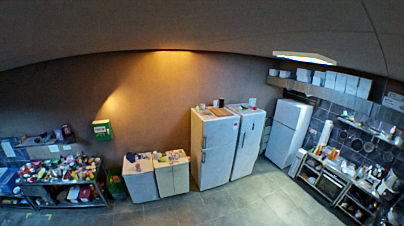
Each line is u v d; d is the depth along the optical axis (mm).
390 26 168
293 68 2986
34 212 1546
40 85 1672
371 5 147
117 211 2217
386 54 377
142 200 2494
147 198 2518
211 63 2718
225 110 2710
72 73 1872
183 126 2972
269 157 3855
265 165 3675
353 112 2103
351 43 467
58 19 333
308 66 2602
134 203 2466
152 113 2642
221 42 1360
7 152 1578
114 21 522
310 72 2452
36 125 1811
